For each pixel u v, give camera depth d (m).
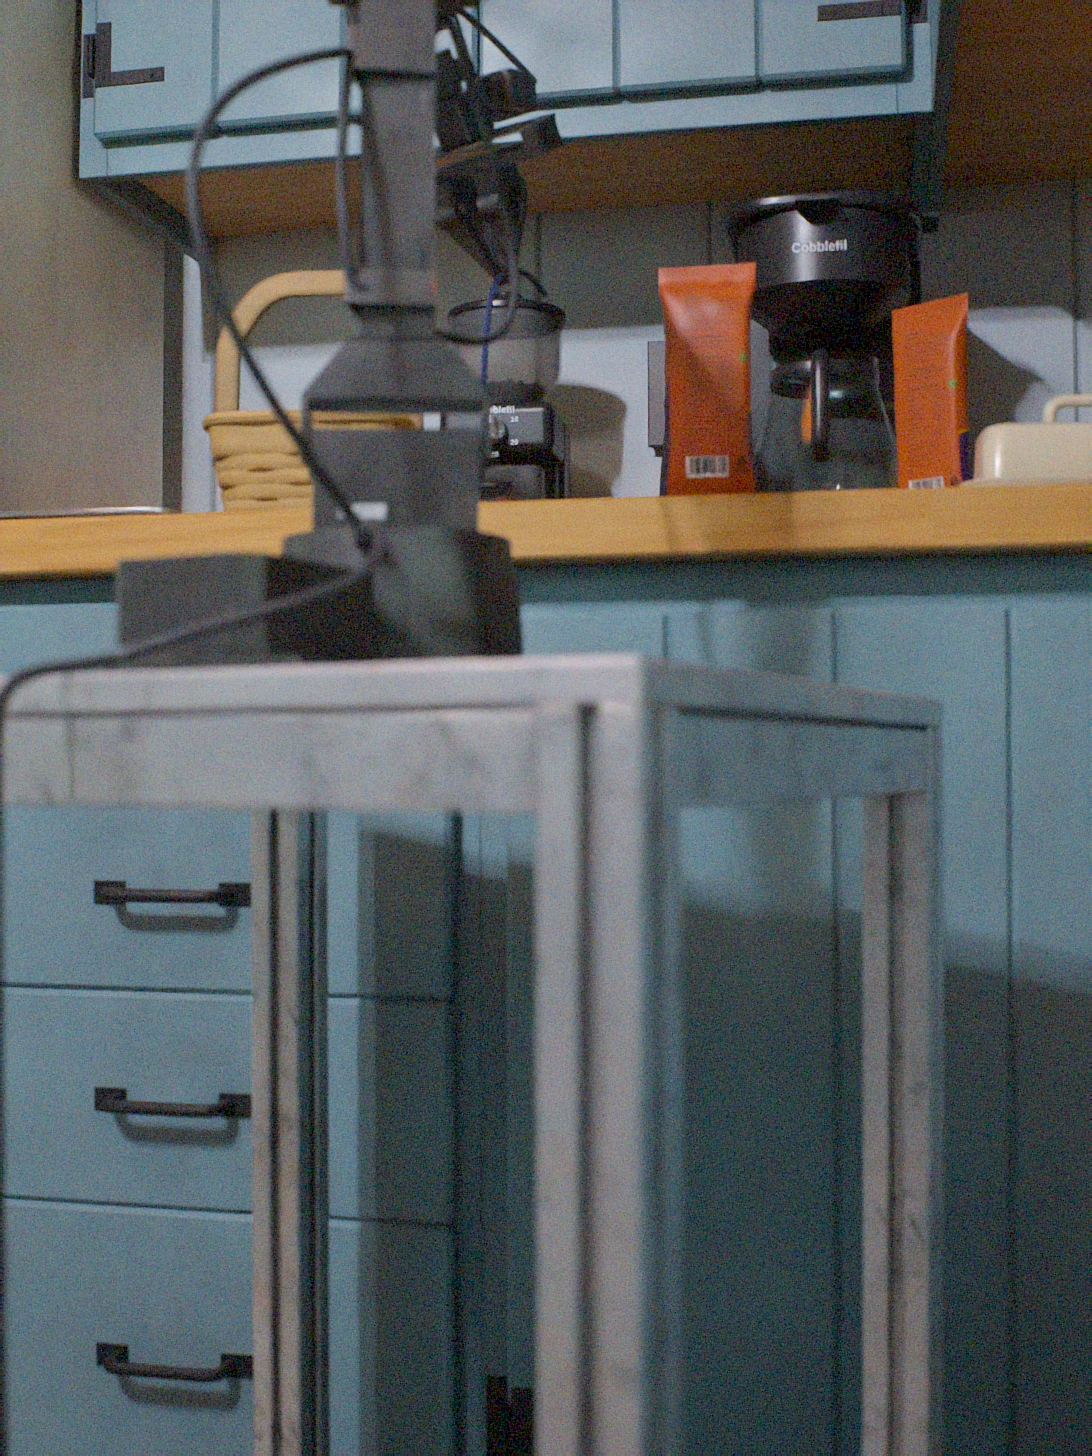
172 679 0.658
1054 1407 1.183
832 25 1.523
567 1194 0.579
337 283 1.436
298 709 0.638
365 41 0.882
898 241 1.544
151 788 0.664
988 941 1.199
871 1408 0.974
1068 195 1.797
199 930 1.322
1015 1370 1.190
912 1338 0.964
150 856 1.331
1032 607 1.199
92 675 0.676
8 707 0.695
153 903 1.330
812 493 1.208
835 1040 1.222
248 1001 1.312
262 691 0.639
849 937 1.219
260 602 0.713
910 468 1.420
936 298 1.824
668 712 0.595
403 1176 1.284
